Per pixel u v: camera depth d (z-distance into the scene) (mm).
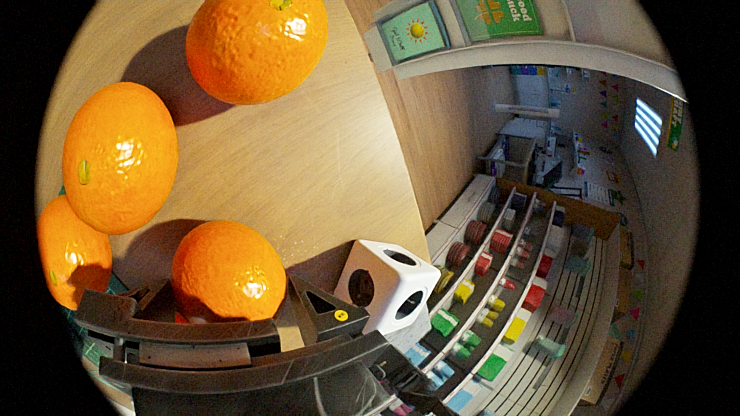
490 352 811
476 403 651
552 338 736
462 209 1899
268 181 128
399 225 227
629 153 1049
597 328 438
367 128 166
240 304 63
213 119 92
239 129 106
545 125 2263
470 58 333
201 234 71
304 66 69
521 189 1822
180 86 69
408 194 222
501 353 776
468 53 328
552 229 1290
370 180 183
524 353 797
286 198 139
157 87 57
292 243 151
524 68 2432
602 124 1711
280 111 119
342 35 124
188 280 54
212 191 104
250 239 87
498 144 2343
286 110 121
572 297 868
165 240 84
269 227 136
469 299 1455
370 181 184
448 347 956
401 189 213
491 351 813
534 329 906
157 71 53
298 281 102
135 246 65
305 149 139
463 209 1893
